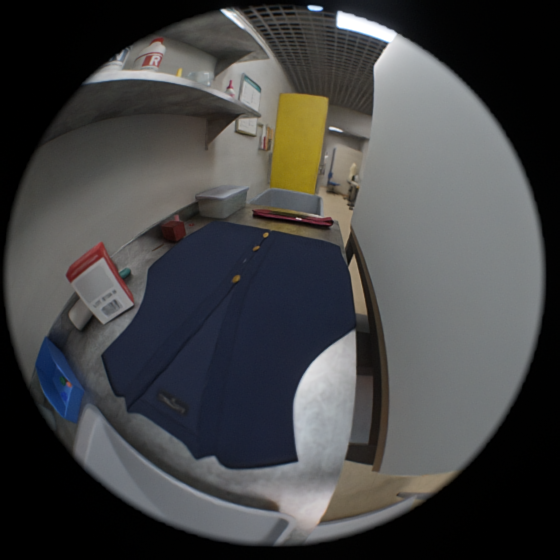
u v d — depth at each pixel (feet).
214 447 0.396
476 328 0.229
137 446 0.246
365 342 2.683
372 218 1.586
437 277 0.546
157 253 1.411
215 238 1.630
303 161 4.743
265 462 0.373
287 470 0.344
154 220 1.510
